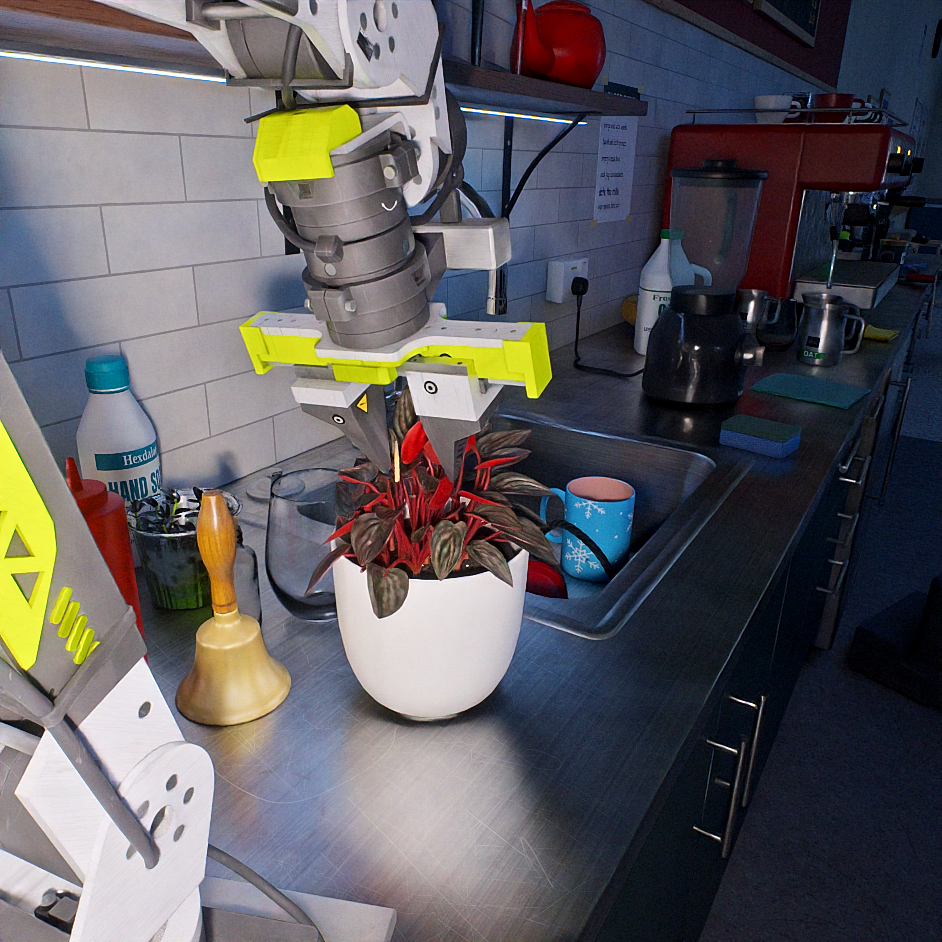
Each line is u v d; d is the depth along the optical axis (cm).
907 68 627.3
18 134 67.0
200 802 31.0
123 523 51.9
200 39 32.8
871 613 244.7
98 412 70.8
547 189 150.1
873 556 280.8
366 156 36.3
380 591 48.3
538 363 40.0
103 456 71.0
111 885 27.1
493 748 53.7
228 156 85.9
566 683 60.6
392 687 53.5
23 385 71.8
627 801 49.5
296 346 45.9
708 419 124.3
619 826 47.6
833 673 215.2
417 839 46.4
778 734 191.5
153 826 29.5
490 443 55.9
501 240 45.5
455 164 44.1
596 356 163.0
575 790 50.3
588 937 42.4
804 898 148.7
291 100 35.4
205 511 52.9
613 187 176.2
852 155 173.5
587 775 51.5
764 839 161.5
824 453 110.7
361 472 53.6
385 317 40.3
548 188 150.4
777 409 130.3
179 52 63.5
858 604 249.6
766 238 187.7
